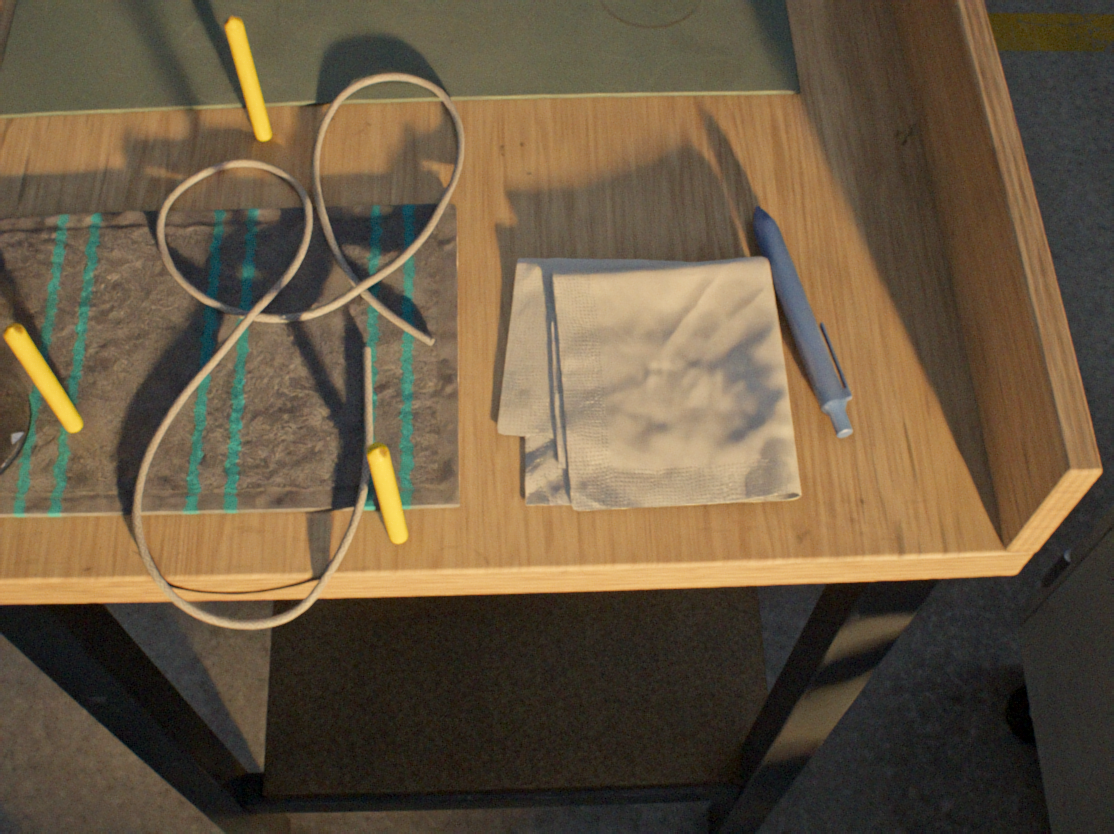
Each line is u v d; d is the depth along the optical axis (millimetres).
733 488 642
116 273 696
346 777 1175
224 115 751
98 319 683
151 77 760
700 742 1192
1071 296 1720
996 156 628
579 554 630
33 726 1450
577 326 682
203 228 710
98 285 692
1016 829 1406
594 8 785
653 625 1242
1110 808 1147
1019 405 606
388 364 672
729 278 688
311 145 741
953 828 1407
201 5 786
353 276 691
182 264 699
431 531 635
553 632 1239
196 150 739
